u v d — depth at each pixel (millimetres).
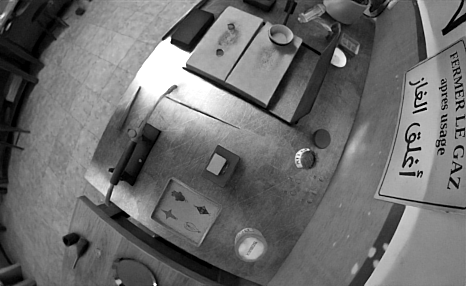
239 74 437
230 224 428
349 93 472
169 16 1428
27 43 1177
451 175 118
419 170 183
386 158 277
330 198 405
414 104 237
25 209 1173
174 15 1429
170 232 422
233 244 422
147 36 1401
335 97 469
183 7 1442
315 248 343
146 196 430
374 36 507
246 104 460
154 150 443
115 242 412
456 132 126
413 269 113
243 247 377
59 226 1188
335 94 470
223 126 453
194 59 440
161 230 422
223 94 462
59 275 1105
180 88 462
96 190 1248
